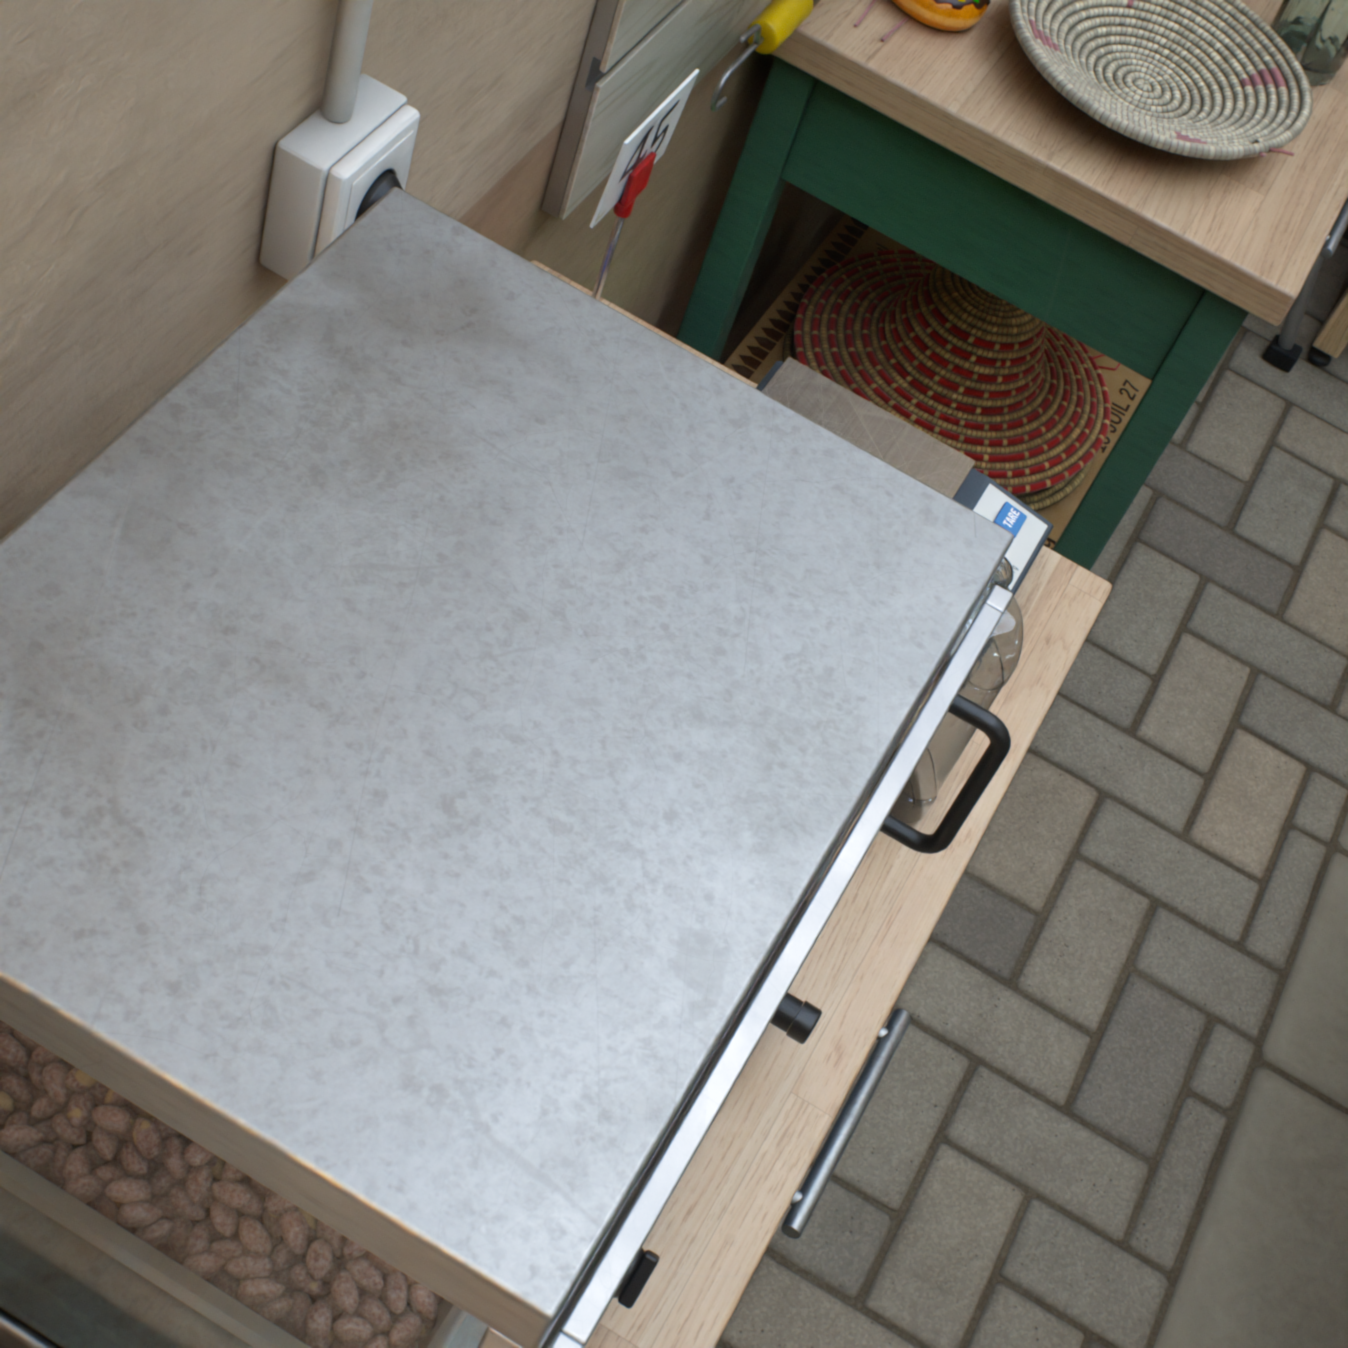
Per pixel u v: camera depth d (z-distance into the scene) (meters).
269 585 0.817
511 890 0.761
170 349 1.082
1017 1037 2.272
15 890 0.711
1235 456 2.956
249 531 0.831
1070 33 1.858
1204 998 2.368
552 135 1.472
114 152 0.920
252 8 0.967
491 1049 0.721
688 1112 0.762
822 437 0.947
